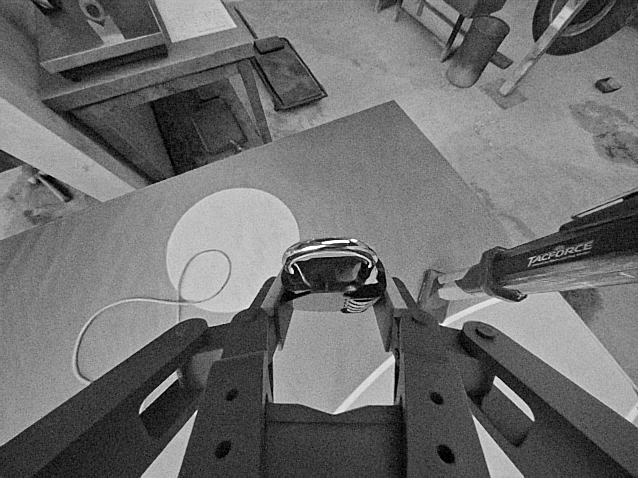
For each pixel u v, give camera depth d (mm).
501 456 321
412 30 2223
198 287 394
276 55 1810
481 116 1789
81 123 647
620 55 2245
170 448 309
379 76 1922
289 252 55
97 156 648
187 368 63
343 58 1997
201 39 646
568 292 1268
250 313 71
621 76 2102
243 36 659
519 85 1966
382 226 454
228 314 379
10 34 533
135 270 400
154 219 439
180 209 450
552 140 1724
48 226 424
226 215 449
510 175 1572
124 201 451
